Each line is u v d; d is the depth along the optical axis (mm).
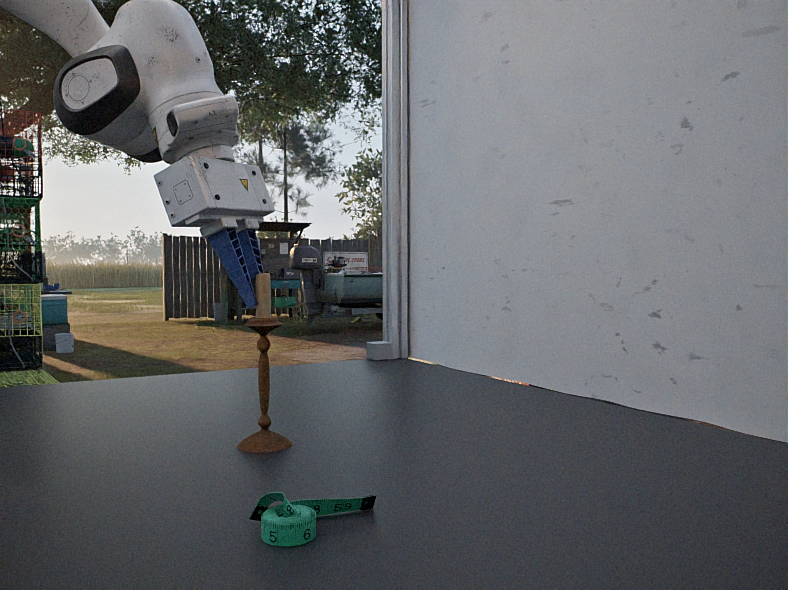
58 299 8760
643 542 470
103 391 1046
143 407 928
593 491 579
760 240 753
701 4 817
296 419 858
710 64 810
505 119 1143
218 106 663
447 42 1277
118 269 35592
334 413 893
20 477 615
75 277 34738
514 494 573
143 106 717
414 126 1397
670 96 857
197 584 409
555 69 1031
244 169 754
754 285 760
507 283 1152
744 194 770
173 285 13614
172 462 667
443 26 1290
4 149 3786
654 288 886
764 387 752
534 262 1090
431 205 1353
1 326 3838
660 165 873
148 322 13240
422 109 1371
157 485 596
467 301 1240
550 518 518
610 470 638
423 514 528
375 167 25304
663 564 434
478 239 1208
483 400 977
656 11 869
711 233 817
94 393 1029
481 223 1200
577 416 870
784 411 733
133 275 36679
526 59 1093
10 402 957
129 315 15195
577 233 1002
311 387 1084
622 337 937
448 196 1286
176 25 710
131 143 774
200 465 658
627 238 923
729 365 794
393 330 1404
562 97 1019
